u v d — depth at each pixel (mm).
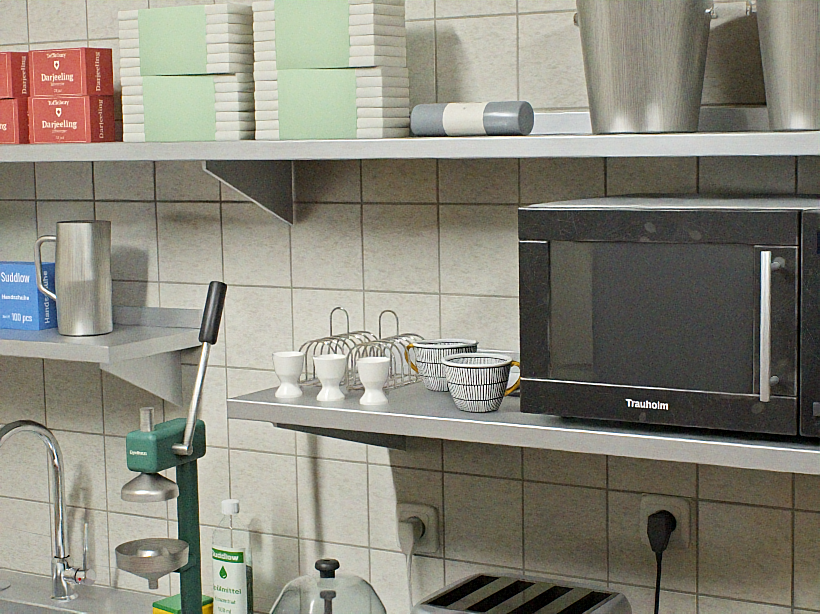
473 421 2144
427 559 2700
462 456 2643
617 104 2182
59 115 2779
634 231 2002
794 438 1979
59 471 2965
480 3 2536
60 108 2776
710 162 2368
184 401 2939
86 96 2746
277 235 2790
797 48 2039
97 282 2801
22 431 2883
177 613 2809
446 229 2613
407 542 2668
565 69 2472
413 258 2651
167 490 2477
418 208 2636
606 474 2511
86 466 3083
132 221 2957
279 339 2811
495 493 2618
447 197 2605
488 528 2632
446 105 2399
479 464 2628
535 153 2197
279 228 2786
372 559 2759
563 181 2495
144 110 2666
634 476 2486
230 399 2354
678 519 2443
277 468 2844
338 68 2465
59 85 2773
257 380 2846
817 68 2031
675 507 2444
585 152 2158
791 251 1901
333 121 2478
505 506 2611
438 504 2677
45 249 3077
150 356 2846
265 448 2853
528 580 2400
